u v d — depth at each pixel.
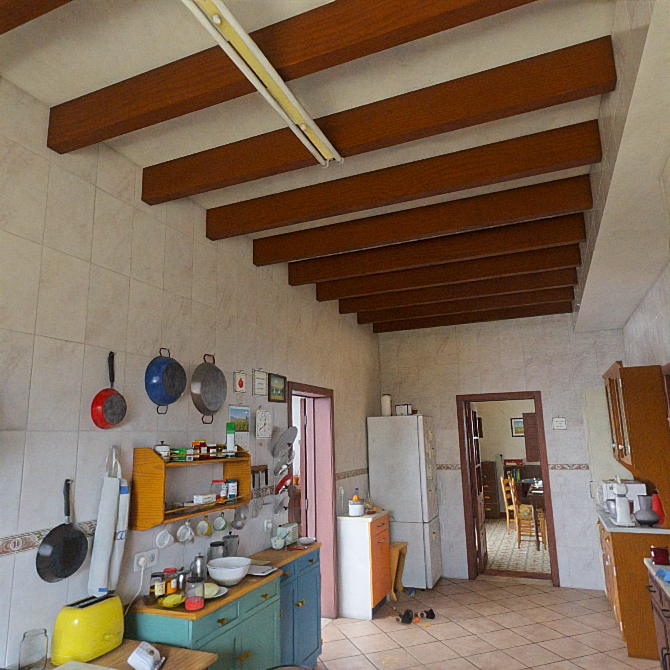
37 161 2.223
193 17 1.837
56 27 1.866
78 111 2.223
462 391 6.133
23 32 1.885
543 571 6.013
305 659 3.461
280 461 3.952
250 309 3.760
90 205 2.470
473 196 3.266
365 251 4.142
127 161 2.730
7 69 2.068
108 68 2.076
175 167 2.737
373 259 4.103
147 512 2.476
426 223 3.360
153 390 2.690
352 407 5.540
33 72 2.088
